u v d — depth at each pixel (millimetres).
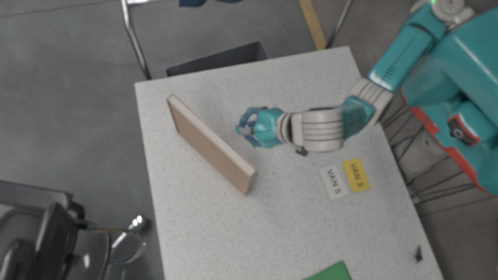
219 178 1015
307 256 955
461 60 795
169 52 2179
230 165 857
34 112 1981
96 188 1855
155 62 2147
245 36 2259
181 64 1862
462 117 843
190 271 922
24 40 2141
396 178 1052
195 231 959
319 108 573
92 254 1295
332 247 968
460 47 790
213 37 2240
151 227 1803
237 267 933
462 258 1853
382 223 1001
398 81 799
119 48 2165
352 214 1004
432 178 2001
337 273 940
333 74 1166
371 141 1089
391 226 1000
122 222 1803
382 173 1054
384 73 809
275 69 1158
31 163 1878
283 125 622
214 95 1109
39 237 777
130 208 1830
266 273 933
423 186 1980
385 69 810
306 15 2351
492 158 896
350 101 754
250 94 1119
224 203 991
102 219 1801
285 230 976
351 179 1039
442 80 879
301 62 1174
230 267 932
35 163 1880
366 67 2237
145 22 2246
